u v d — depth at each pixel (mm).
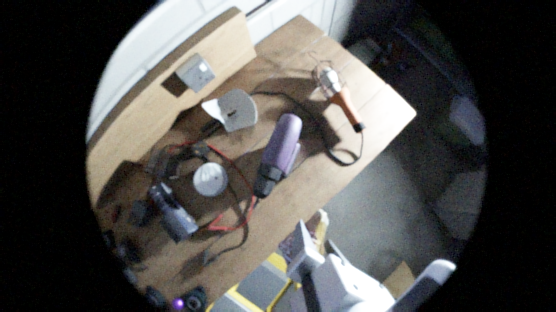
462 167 1435
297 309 134
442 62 1498
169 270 544
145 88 430
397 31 1590
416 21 1431
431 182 1428
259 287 1051
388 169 1459
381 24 1468
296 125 378
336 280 124
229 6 461
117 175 569
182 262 548
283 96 625
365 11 1057
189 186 586
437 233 1358
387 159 1472
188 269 543
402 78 1584
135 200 588
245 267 541
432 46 1470
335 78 567
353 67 636
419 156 1466
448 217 1181
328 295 120
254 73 643
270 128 608
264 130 608
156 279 539
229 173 589
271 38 666
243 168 590
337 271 130
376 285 151
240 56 598
